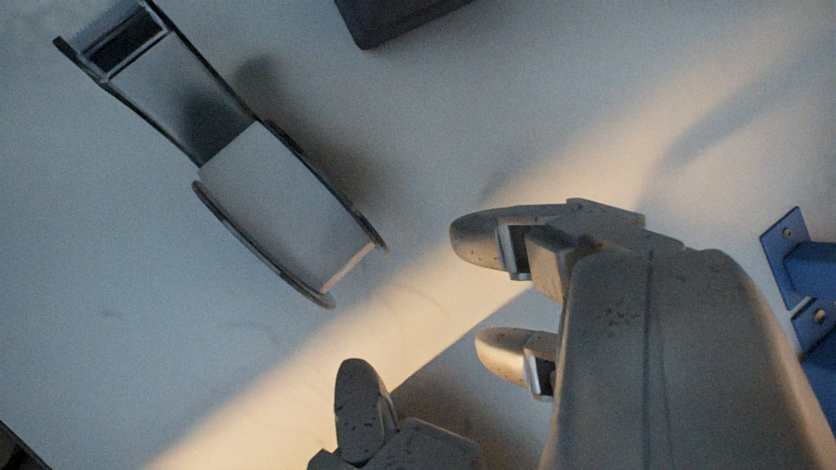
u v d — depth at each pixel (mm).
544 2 231
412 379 229
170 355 193
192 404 197
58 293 178
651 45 254
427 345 230
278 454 211
